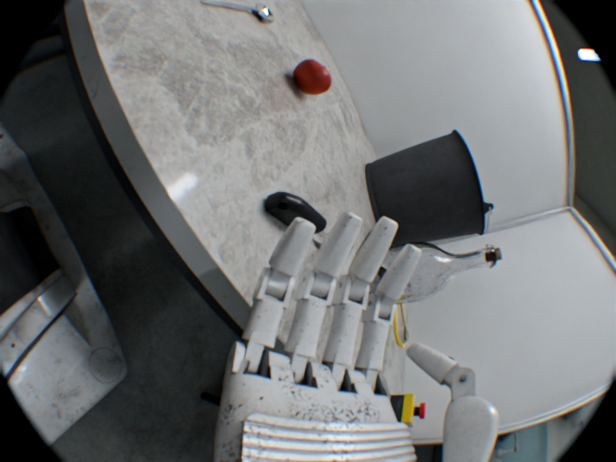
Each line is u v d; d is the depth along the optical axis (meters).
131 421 0.488
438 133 0.745
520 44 0.434
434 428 0.424
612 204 0.975
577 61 0.784
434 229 0.554
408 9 0.521
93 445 0.322
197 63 0.171
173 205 0.142
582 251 0.501
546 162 0.627
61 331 0.226
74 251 0.316
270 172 0.242
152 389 0.610
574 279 0.466
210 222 0.163
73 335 0.244
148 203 0.149
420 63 0.626
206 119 0.175
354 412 0.081
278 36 0.343
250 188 0.210
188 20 0.161
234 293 0.176
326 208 0.346
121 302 0.621
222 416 0.065
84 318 0.293
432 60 0.606
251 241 0.197
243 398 0.069
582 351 0.300
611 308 0.289
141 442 0.475
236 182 0.195
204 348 0.861
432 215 0.531
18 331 0.126
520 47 0.441
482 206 0.469
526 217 0.776
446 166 0.492
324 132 0.416
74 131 0.519
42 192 0.260
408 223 0.566
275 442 0.055
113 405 0.463
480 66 0.554
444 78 0.628
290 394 0.078
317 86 0.332
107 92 0.104
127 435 0.447
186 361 0.771
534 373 0.373
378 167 0.605
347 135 0.559
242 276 0.180
